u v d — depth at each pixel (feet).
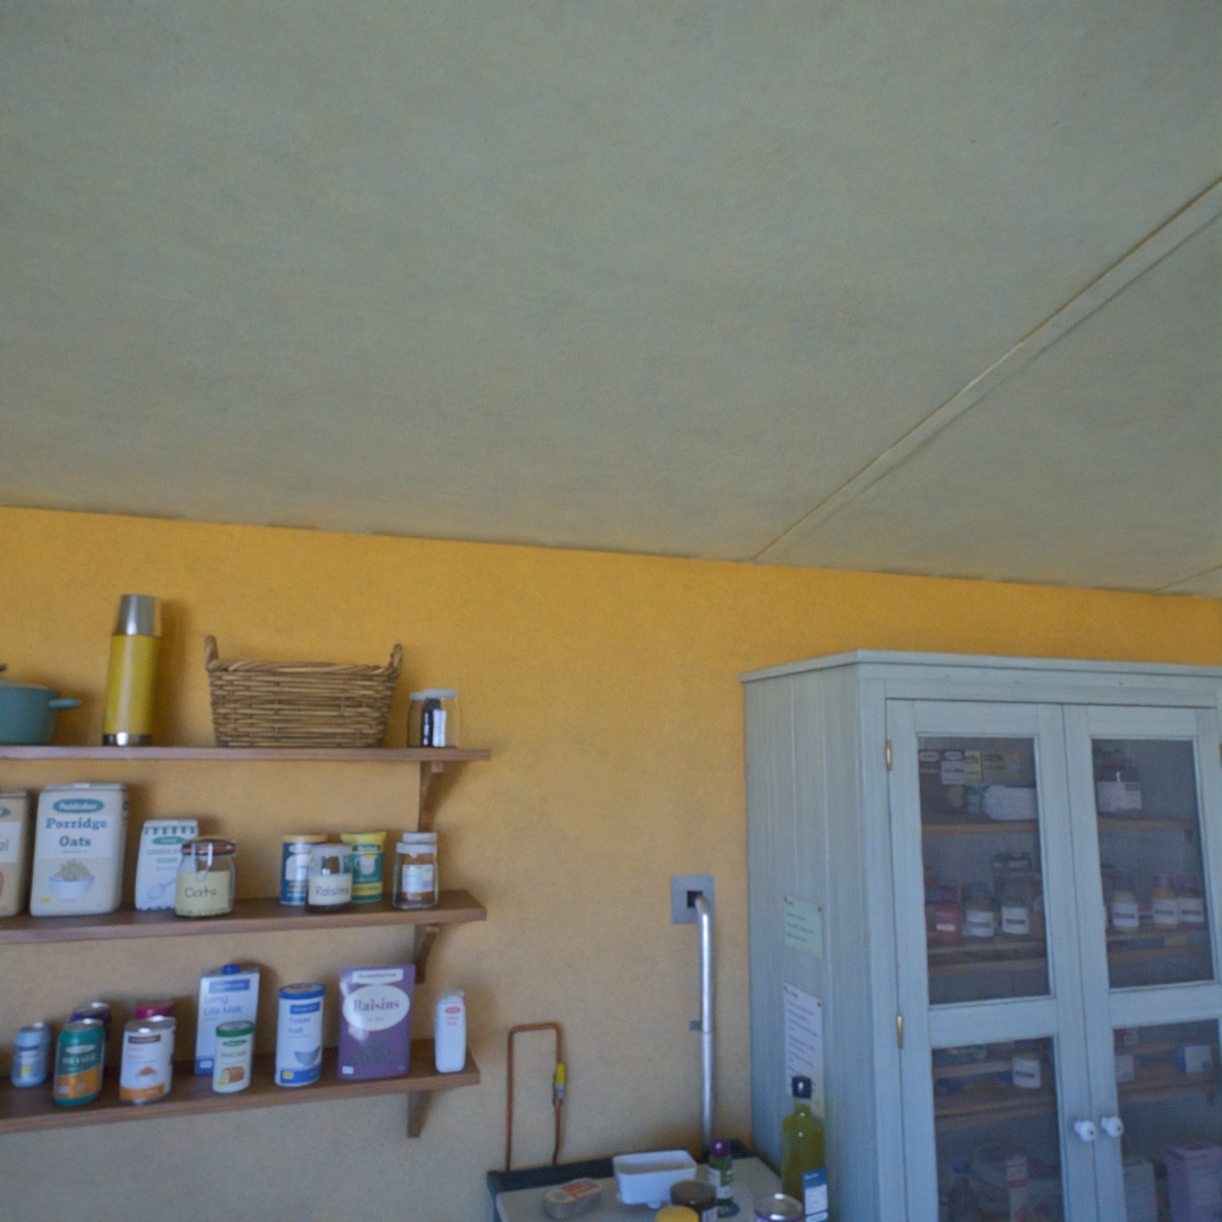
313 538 6.052
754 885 6.518
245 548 5.912
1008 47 2.790
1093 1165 5.370
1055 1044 5.428
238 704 5.115
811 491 5.812
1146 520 6.530
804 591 7.132
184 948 5.480
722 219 3.445
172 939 5.468
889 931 5.181
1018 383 4.667
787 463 5.420
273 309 3.840
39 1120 4.541
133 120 2.906
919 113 3.014
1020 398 4.812
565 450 5.144
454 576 6.304
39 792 5.367
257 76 2.774
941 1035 5.189
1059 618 7.862
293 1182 5.479
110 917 4.920
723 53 2.768
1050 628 7.817
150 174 3.119
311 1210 5.487
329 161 3.099
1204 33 2.773
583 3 2.594
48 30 2.602
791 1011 5.923
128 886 5.437
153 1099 4.751
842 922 5.415
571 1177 5.707
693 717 6.696
